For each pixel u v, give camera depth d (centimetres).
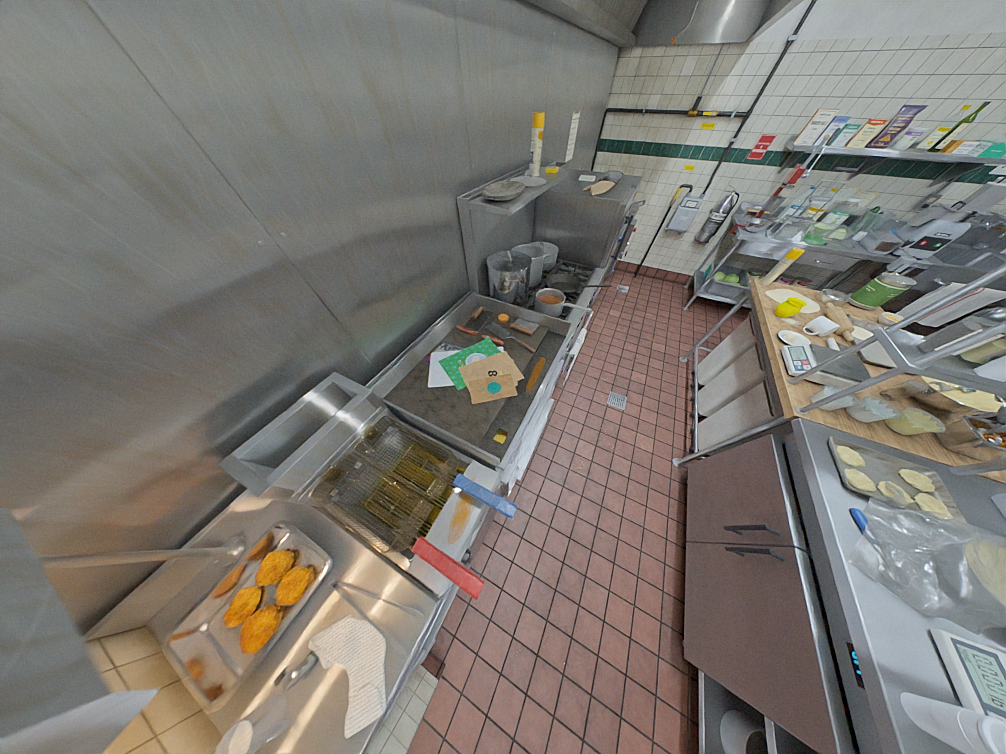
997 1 143.4
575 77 160.7
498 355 117.5
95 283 38.8
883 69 171.8
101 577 52.1
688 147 239.9
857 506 77.2
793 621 75.2
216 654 56.1
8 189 31.2
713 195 256.8
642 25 200.7
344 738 49.5
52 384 38.8
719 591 102.5
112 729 21.6
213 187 45.6
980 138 174.2
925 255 186.1
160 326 46.3
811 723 63.2
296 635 58.7
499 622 123.7
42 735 18.6
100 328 40.7
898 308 256.7
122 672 51.6
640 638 120.3
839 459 84.4
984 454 85.4
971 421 88.9
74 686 20.7
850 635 61.6
